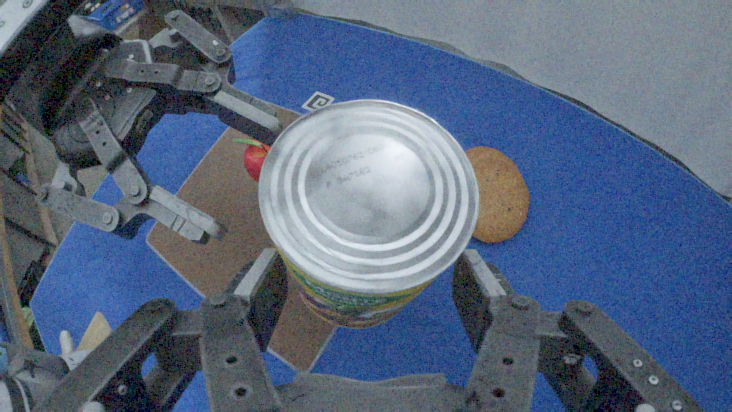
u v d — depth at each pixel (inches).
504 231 13.96
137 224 5.33
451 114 19.28
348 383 2.37
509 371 2.08
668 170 15.66
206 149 20.67
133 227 5.27
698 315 11.55
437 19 20.97
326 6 25.20
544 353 3.05
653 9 10.49
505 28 18.33
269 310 4.07
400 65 21.79
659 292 12.74
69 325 15.88
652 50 12.24
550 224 15.44
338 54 23.21
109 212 4.72
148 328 2.64
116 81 5.12
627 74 14.58
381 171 4.50
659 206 14.78
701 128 13.00
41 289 17.51
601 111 17.97
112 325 15.66
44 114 4.56
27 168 83.20
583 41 15.16
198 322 3.15
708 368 10.03
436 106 19.69
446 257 4.04
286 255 3.81
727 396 8.80
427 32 22.39
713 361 10.09
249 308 3.51
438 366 13.26
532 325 2.88
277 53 24.43
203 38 5.96
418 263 3.98
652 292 12.84
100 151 4.71
